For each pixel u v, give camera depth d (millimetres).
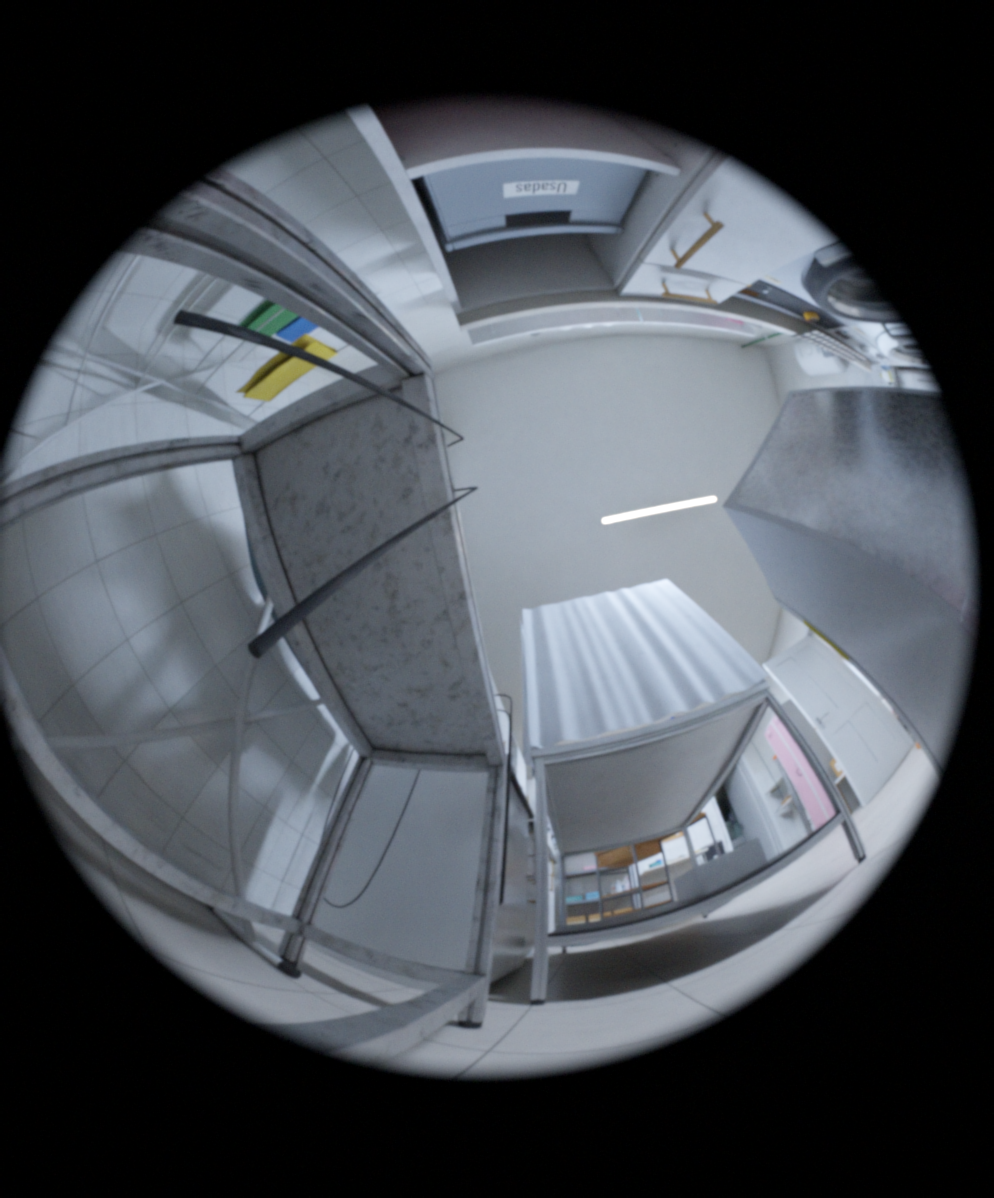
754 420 1599
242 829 388
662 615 1294
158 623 386
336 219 238
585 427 1939
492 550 2421
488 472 2165
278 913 181
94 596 204
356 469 410
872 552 127
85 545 178
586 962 375
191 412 466
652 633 1191
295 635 514
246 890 259
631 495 2110
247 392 514
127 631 290
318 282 87
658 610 1344
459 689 569
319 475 417
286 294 85
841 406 167
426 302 886
